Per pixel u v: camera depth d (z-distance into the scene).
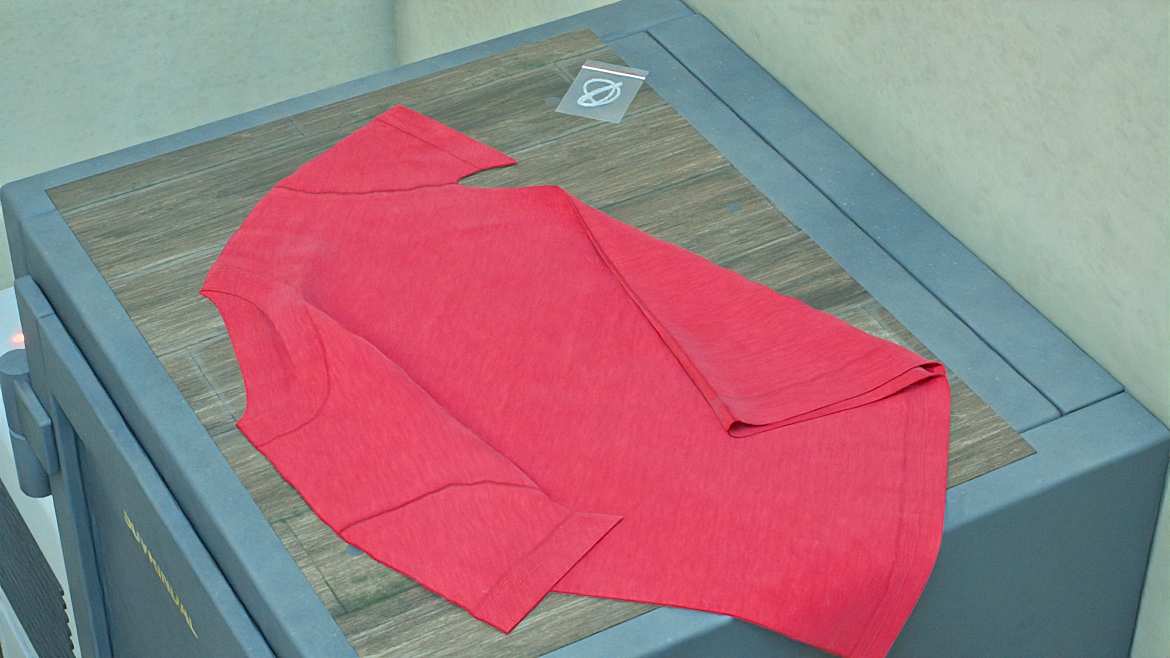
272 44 1.985
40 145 1.928
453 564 1.154
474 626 1.132
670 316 1.297
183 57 1.949
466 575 1.148
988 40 1.284
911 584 1.177
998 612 1.252
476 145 1.429
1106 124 1.216
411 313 1.308
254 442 1.228
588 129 1.447
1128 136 1.204
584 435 1.232
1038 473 1.216
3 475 1.838
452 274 1.334
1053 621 1.284
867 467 1.214
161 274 1.337
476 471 1.193
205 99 1.983
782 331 1.289
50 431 1.407
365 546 1.171
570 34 1.528
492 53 1.512
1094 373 1.276
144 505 1.255
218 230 1.368
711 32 1.532
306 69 2.017
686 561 1.163
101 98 1.932
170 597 1.345
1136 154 1.203
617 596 1.146
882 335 1.298
